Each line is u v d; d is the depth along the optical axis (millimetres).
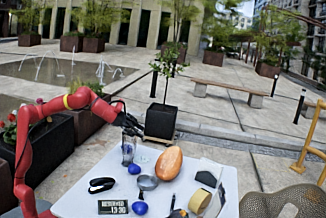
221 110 5045
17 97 3738
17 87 4338
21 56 9383
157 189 1004
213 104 5444
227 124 4195
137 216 814
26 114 907
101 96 3374
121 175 1069
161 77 7920
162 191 994
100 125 3219
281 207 1129
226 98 6282
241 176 2488
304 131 4390
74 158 2393
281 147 3340
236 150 3158
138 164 1190
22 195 908
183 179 1108
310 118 5517
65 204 795
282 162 2897
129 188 981
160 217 826
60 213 740
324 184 2312
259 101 5623
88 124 2811
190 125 3544
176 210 701
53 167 2080
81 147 2654
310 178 2472
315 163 2906
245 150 3178
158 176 1030
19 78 5095
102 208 792
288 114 5645
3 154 1500
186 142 3231
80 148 2627
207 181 1069
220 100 5944
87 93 921
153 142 3095
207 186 1067
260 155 3068
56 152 2117
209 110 4912
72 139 2453
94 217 765
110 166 1128
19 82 4739
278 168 2721
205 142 3299
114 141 2954
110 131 3227
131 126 983
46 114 969
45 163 1920
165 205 901
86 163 2348
